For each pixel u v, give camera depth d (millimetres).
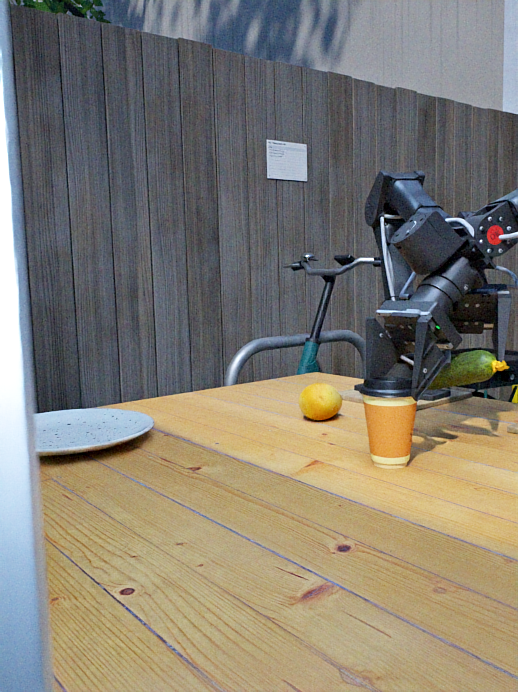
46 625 68
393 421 826
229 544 624
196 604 513
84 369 2180
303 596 521
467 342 3482
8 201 62
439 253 850
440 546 607
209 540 635
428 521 667
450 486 772
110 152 2175
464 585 532
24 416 64
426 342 820
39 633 67
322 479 810
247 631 472
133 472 859
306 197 2714
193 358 2439
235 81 2454
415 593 521
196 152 2376
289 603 510
